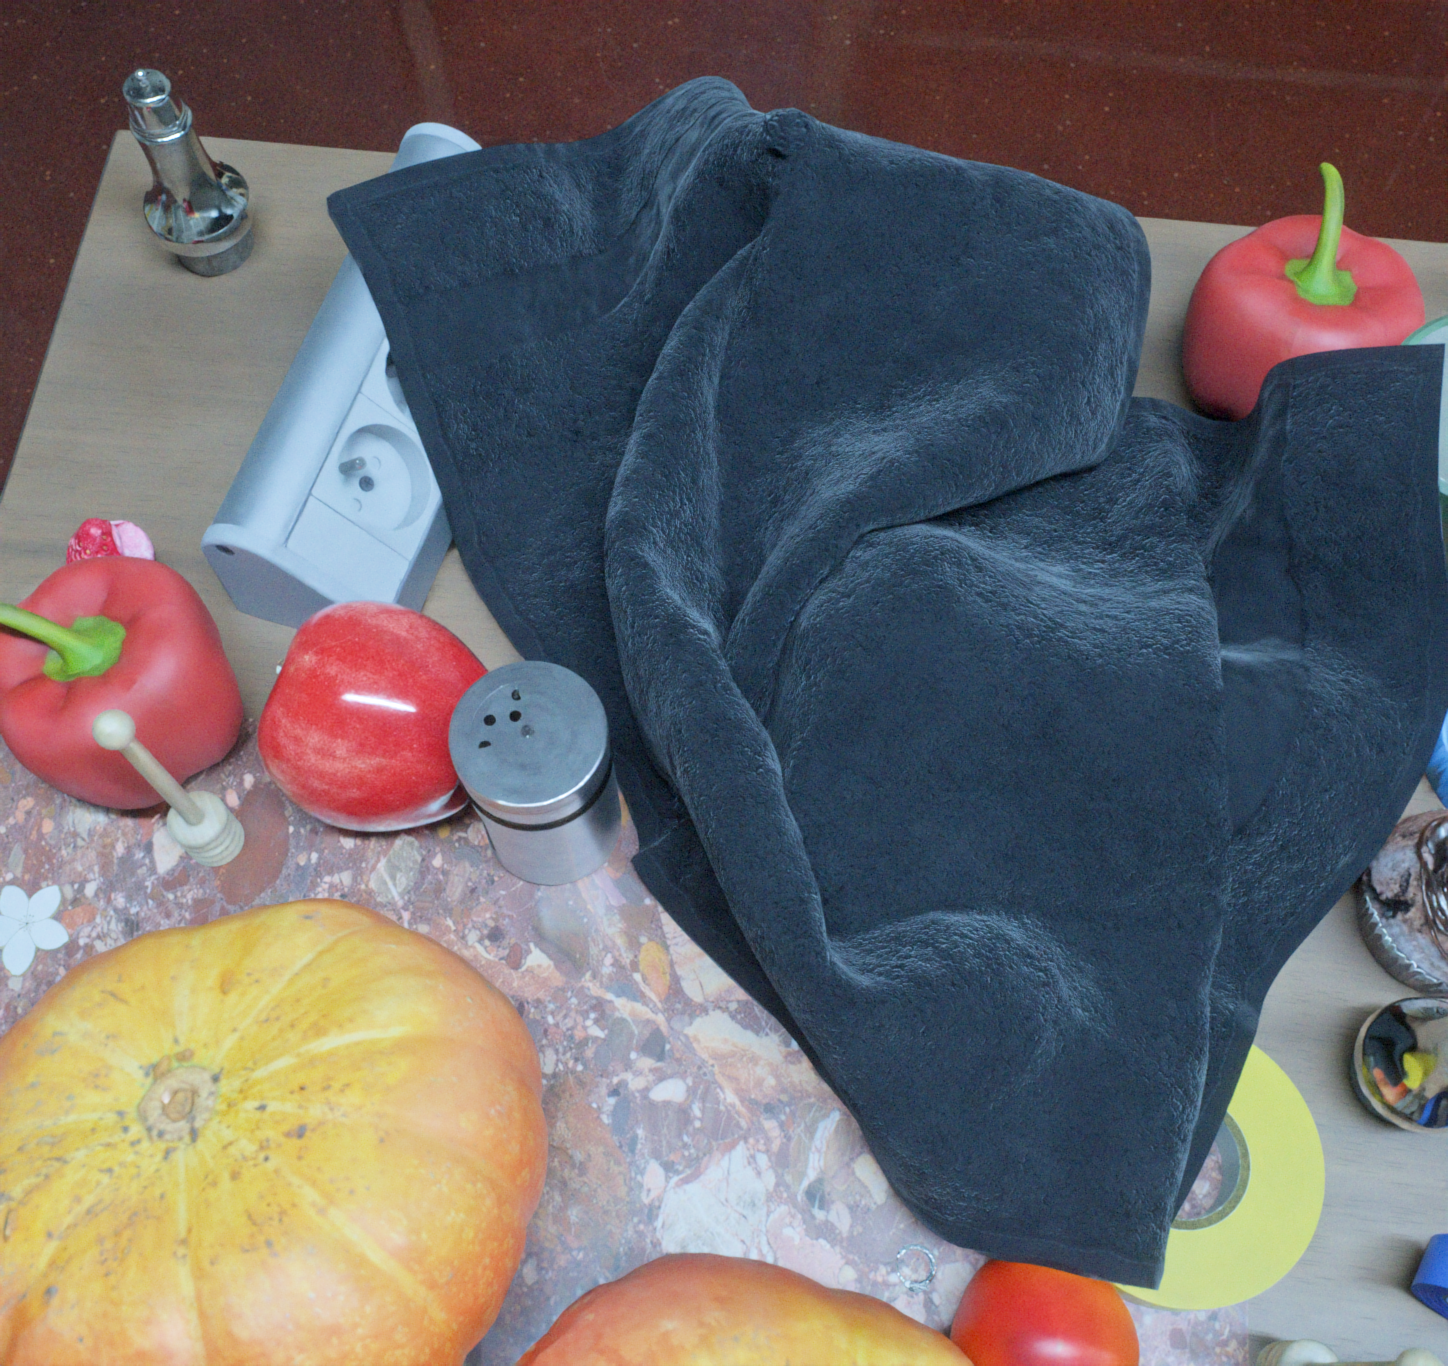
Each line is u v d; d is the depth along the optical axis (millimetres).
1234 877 543
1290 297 590
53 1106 450
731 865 509
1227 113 1652
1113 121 1649
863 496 551
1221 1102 525
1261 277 593
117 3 1709
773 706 577
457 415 613
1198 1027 520
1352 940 571
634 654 547
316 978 467
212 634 560
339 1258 412
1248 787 523
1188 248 682
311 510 574
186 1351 405
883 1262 529
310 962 473
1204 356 613
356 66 1677
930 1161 497
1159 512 585
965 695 522
